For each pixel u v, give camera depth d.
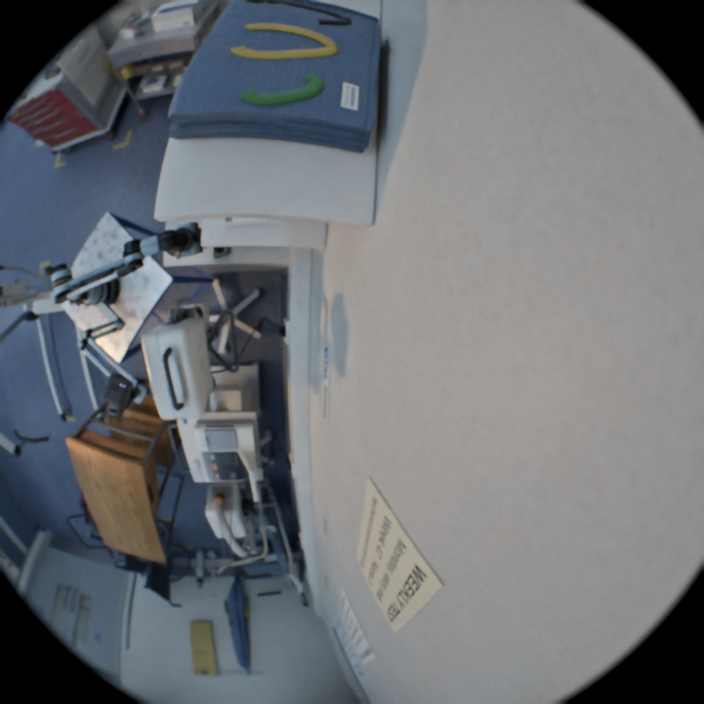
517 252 0.129
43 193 0.674
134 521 0.827
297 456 0.871
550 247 0.106
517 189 0.117
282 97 0.180
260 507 0.967
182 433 0.972
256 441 1.121
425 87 0.168
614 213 0.063
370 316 0.348
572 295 0.097
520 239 0.125
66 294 0.319
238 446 1.006
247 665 0.801
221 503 1.110
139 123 0.936
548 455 0.109
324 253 0.582
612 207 0.063
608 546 0.052
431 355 0.223
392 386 0.295
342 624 0.668
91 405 1.361
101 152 0.872
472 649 0.101
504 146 0.115
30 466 0.971
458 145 0.155
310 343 0.771
